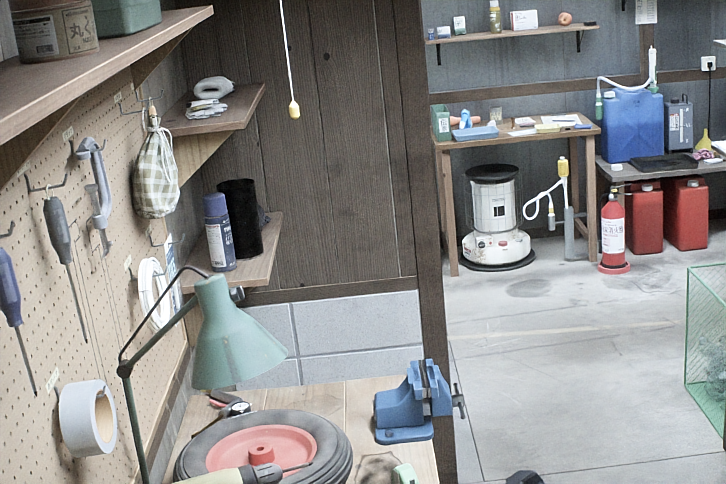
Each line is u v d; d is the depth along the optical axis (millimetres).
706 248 5213
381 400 2061
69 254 1310
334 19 2670
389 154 2812
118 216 1737
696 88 5379
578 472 3265
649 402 3669
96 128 1646
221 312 1340
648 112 5167
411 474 1806
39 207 1319
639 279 4890
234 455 1940
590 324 4429
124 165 1816
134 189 1819
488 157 5499
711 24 5251
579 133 4924
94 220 1495
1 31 1313
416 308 2983
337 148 2801
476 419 3704
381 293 2967
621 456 3327
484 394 3892
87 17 1197
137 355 1495
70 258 1311
